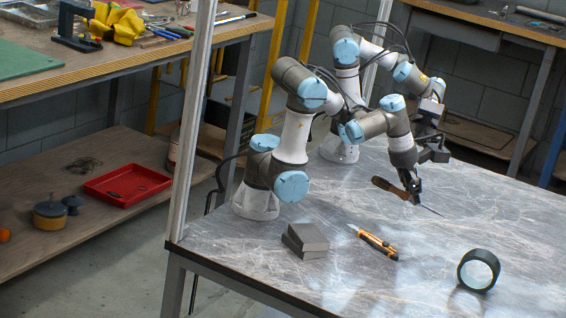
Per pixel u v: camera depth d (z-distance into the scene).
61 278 3.068
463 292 2.064
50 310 2.882
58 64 2.432
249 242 2.103
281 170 2.062
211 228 2.134
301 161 2.062
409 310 1.945
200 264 2.013
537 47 4.139
